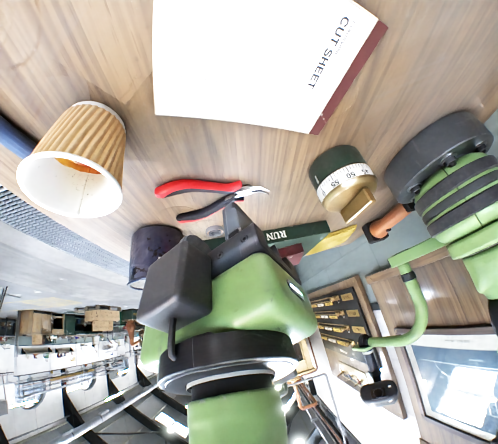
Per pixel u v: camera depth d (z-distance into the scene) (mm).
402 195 276
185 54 94
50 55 70
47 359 4301
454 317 323
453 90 158
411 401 439
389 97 161
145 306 76
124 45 84
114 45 82
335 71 124
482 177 170
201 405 58
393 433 536
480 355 251
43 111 94
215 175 208
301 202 314
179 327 82
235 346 65
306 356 1250
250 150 188
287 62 113
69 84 89
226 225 137
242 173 216
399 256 358
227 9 79
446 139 190
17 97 77
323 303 1079
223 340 67
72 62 79
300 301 90
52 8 52
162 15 73
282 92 132
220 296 84
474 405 240
